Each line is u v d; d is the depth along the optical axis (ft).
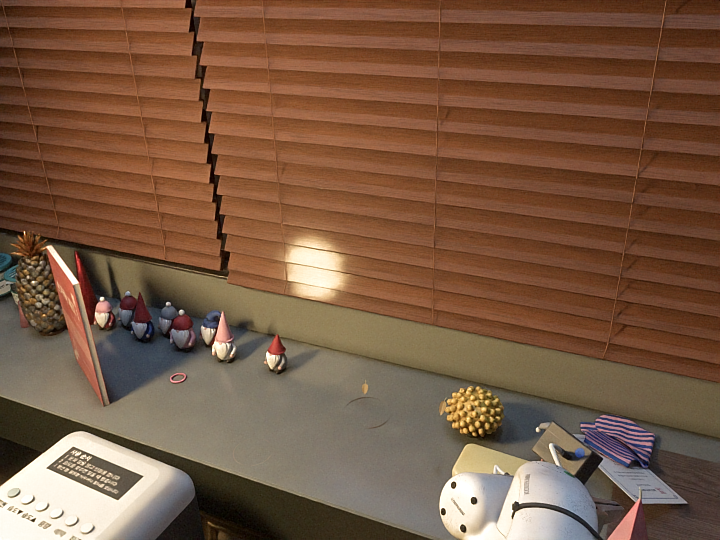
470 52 3.656
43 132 5.353
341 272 4.755
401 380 4.811
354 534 3.821
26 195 5.775
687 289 3.788
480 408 4.115
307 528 3.978
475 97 3.780
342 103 4.174
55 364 5.116
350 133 4.221
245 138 4.596
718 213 3.485
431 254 4.361
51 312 5.336
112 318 5.494
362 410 4.523
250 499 4.088
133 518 3.463
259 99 4.401
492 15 3.544
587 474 2.575
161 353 5.211
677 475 3.904
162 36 4.504
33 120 5.308
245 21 4.212
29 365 5.114
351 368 4.961
